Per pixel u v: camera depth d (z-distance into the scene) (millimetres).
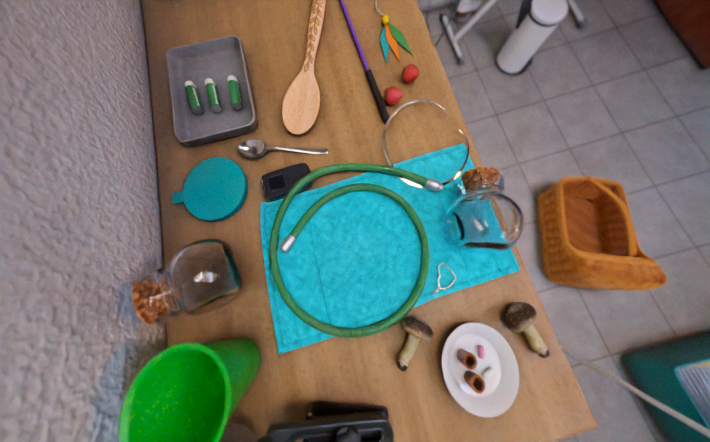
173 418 209
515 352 282
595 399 1011
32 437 176
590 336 1064
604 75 1374
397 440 263
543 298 1102
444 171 332
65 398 195
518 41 1245
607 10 1476
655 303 1094
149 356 268
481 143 1289
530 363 279
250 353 252
